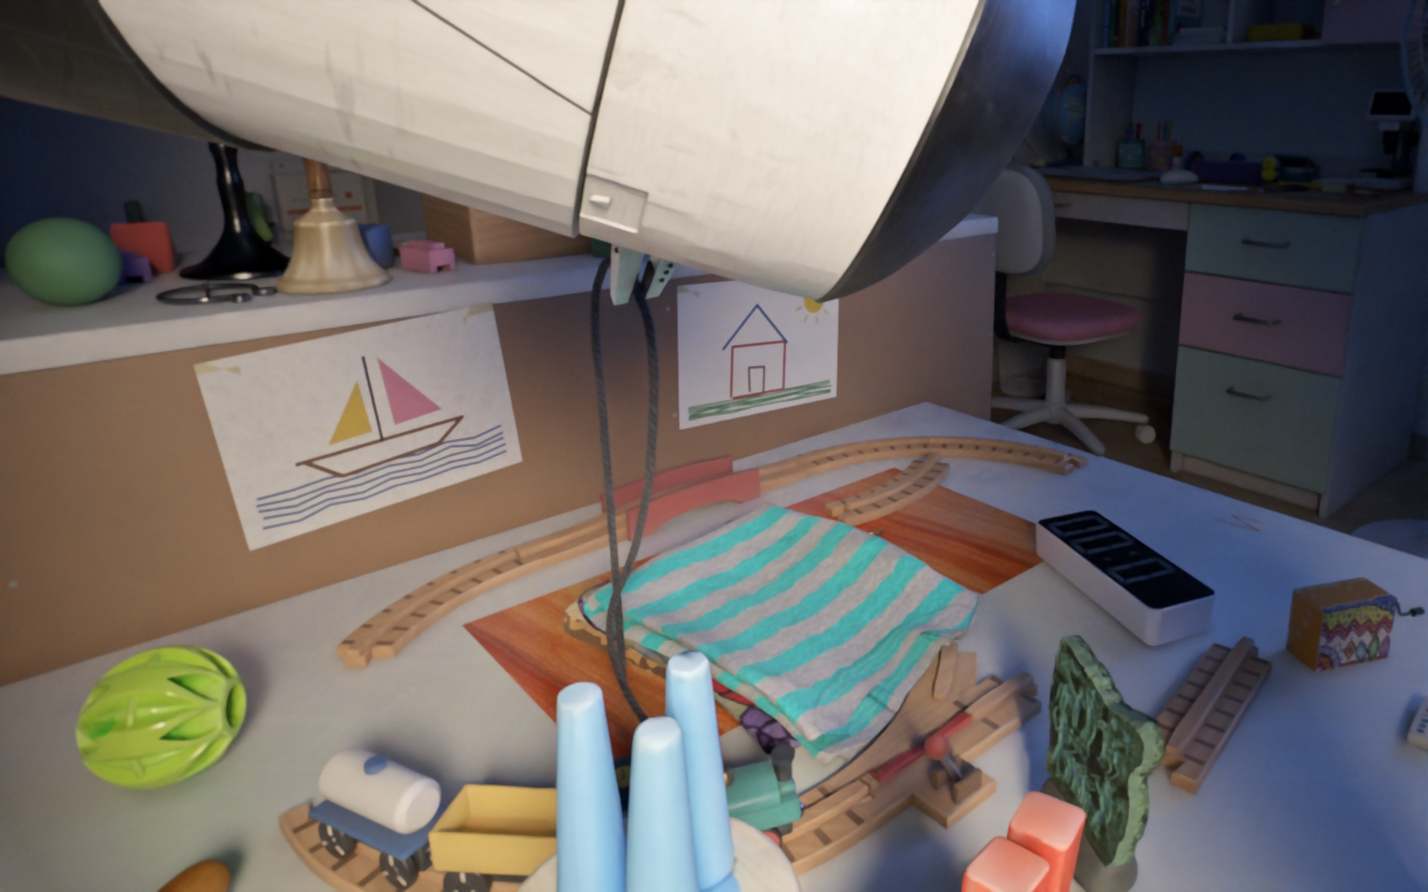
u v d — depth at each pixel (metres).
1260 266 2.194
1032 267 2.312
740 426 1.011
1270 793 0.518
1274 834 0.489
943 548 0.798
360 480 0.751
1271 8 2.611
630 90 0.130
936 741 0.484
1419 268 2.343
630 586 0.629
